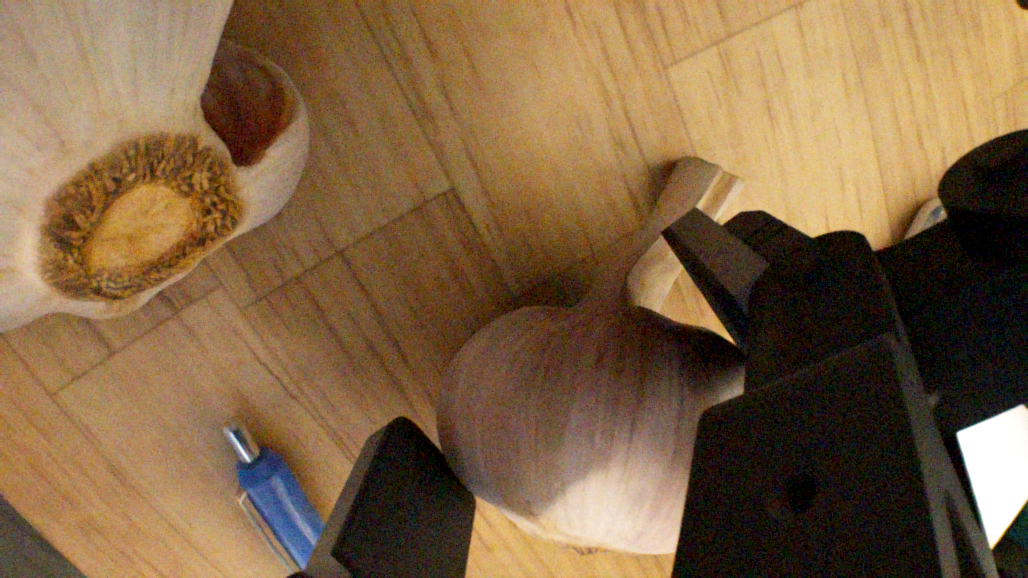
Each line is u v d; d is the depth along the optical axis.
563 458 0.077
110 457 0.105
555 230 0.114
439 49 0.098
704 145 0.117
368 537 0.076
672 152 0.115
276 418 0.112
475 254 0.112
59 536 0.107
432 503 0.095
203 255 0.068
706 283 0.066
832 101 0.121
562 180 0.111
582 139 0.110
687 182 0.109
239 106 0.074
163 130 0.053
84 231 0.052
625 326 0.084
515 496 0.080
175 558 0.117
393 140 0.101
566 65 0.104
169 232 0.063
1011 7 0.126
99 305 0.065
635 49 0.106
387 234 0.106
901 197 0.135
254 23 0.088
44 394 0.097
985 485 0.163
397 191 0.104
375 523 0.080
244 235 0.099
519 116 0.105
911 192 0.136
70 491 0.105
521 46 0.101
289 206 0.100
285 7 0.088
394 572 0.076
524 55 0.102
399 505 0.087
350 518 0.076
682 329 0.090
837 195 0.130
